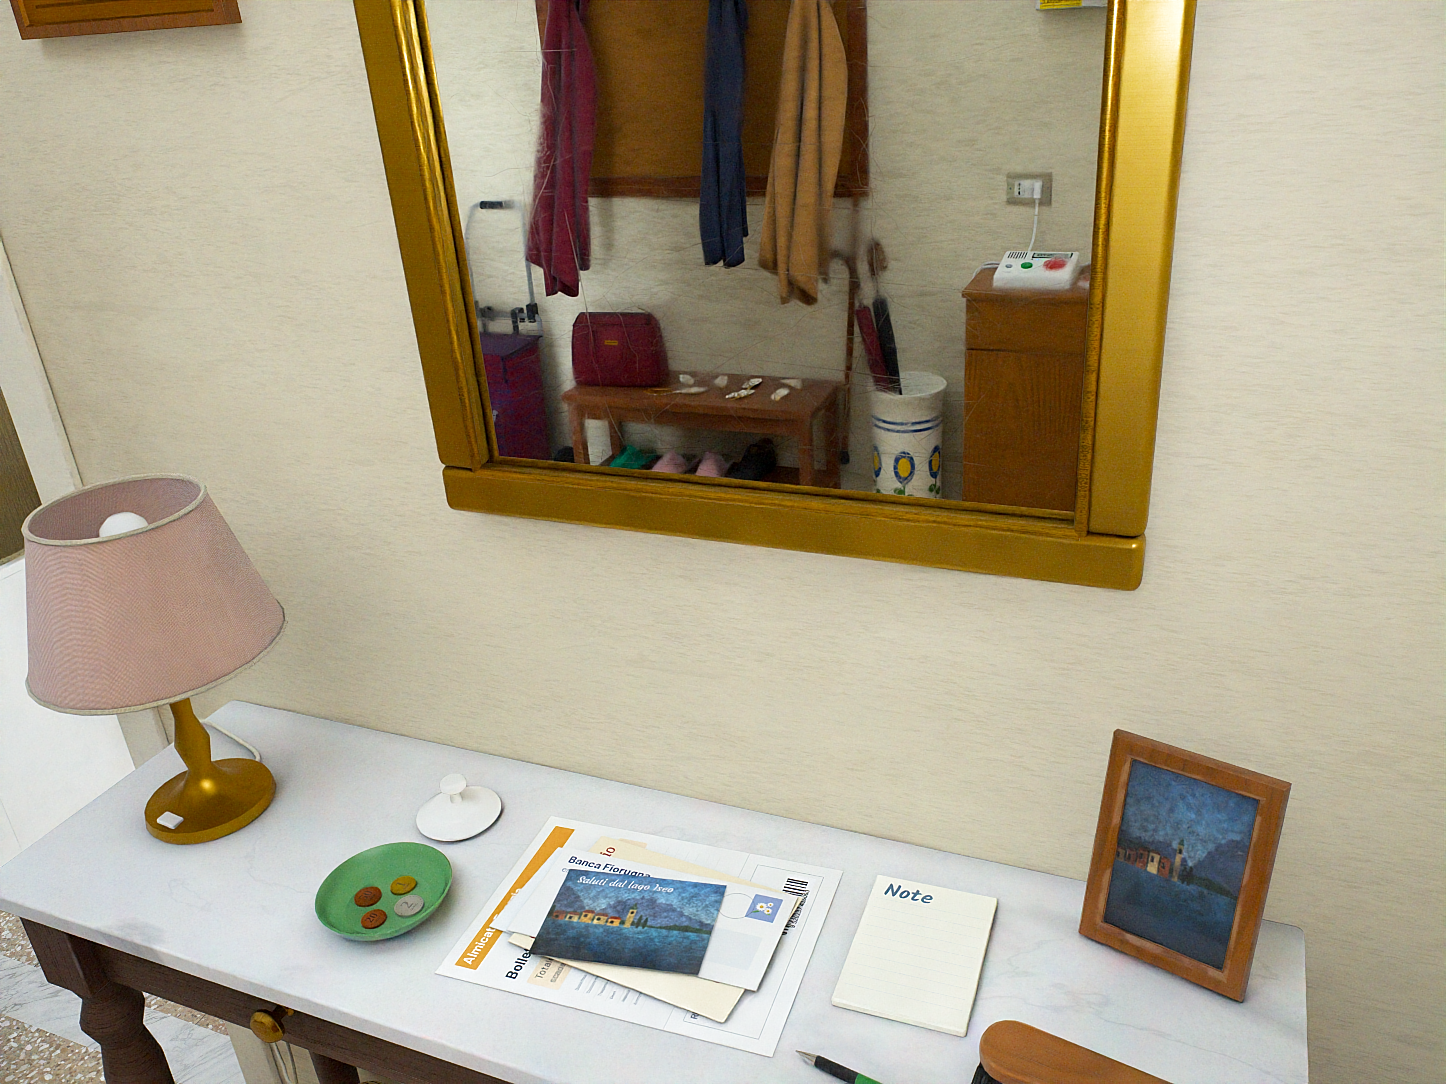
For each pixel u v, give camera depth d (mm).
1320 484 807
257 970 993
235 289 1123
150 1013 2035
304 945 1016
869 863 1059
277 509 1230
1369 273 741
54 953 1149
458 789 1134
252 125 1033
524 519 1103
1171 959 914
